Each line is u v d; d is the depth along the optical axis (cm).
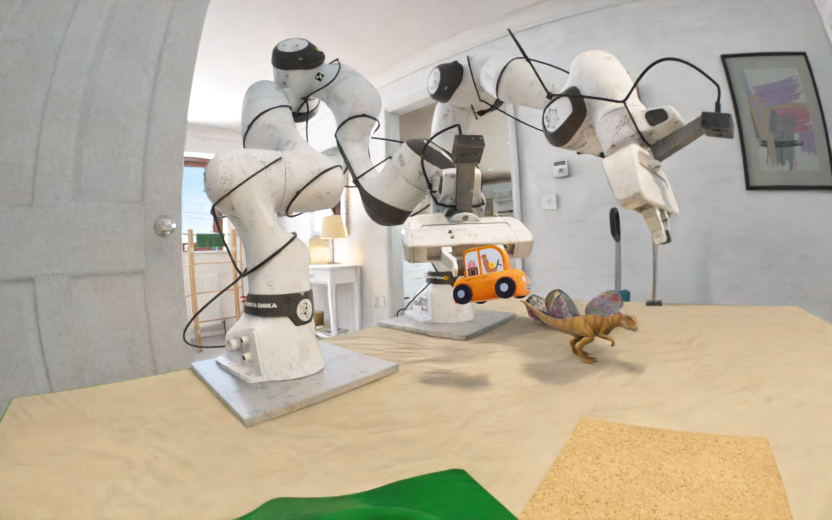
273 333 50.6
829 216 79.2
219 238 293.1
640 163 36.4
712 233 122.7
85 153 51.3
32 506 11.8
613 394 42.2
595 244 163.0
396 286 264.9
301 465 30.0
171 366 66.9
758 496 14.9
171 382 47.8
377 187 60.2
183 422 35.5
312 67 64.8
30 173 41.7
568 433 34.2
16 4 26.4
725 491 17.4
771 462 17.8
